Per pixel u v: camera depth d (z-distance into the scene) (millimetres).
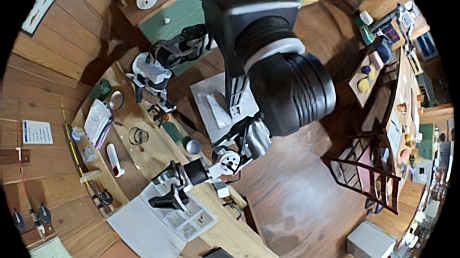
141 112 522
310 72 135
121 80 528
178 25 734
